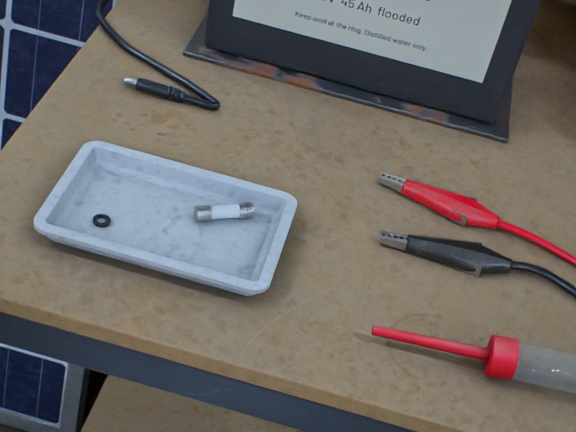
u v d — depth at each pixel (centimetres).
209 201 66.3
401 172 73.1
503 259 66.2
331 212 68.2
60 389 129.2
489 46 75.0
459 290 64.5
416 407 56.4
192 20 84.2
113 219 63.4
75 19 105.2
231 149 71.6
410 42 76.2
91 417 120.3
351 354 58.6
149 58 77.6
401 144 75.9
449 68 76.8
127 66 77.3
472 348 58.5
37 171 66.0
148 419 121.5
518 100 83.8
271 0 76.5
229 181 66.2
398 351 59.5
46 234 59.8
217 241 63.5
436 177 73.4
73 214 63.0
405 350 59.6
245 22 78.1
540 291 65.9
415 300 63.1
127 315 57.8
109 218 63.0
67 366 127.3
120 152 66.6
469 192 72.8
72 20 105.3
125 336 56.9
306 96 78.5
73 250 61.1
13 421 132.8
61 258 60.4
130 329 57.1
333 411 57.1
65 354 59.1
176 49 80.4
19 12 105.9
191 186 66.7
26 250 60.3
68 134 69.6
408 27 75.4
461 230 69.3
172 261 59.5
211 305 59.6
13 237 61.0
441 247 65.8
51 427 132.1
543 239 68.9
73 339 58.1
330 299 61.8
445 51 76.0
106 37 79.9
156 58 78.8
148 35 81.2
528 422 57.1
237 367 56.5
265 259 61.8
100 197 64.7
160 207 65.0
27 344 59.2
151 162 66.5
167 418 122.2
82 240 59.6
